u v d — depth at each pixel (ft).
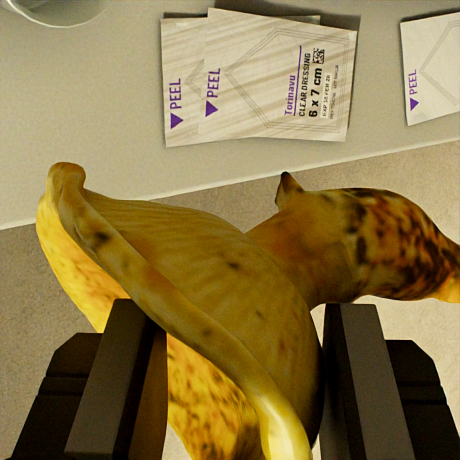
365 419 0.293
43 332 4.822
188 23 1.608
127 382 0.314
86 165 1.551
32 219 1.513
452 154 6.537
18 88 1.448
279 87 1.736
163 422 0.389
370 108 1.929
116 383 0.314
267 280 0.341
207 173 1.708
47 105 1.485
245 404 0.372
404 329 6.608
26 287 4.709
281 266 0.378
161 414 0.380
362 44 1.879
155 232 0.330
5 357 4.715
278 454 0.297
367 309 0.368
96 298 0.442
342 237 0.382
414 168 6.317
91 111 1.536
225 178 1.735
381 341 0.343
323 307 6.052
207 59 1.631
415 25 1.951
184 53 1.615
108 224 0.305
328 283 0.388
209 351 0.286
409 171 6.292
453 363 7.062
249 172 1.767
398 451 0.276
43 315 4.802
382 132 1.966
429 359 0.355
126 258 0.293
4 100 1.438
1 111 1.439
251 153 1.761
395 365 0.350
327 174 5.827
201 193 5.261
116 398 0.304
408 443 0.280
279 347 0.312
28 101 1.463
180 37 1.602
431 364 0.351
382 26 1.903
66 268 0.432
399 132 1.998
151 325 0.354
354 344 0.341
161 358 0.376
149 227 0.333
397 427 0.289
